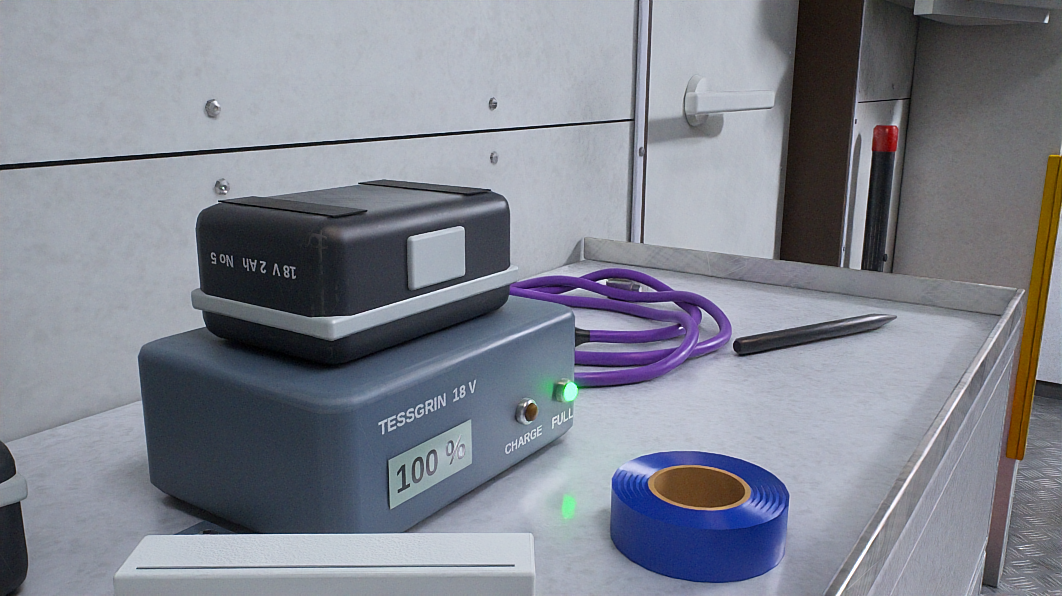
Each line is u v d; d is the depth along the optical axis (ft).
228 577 0.709
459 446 1.111
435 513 1.127
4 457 0.909
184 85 1.518
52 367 1.397
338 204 1.095
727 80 4.259
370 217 1.032
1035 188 5.823
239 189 1.642
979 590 2.211
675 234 4.011
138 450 1.310
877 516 0.987
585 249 2.694
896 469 1.264
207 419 1.052
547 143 2.474
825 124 5.024
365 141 1.910
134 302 1.498
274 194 1.711
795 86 5.077
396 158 1.978
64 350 1.409
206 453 1.067
